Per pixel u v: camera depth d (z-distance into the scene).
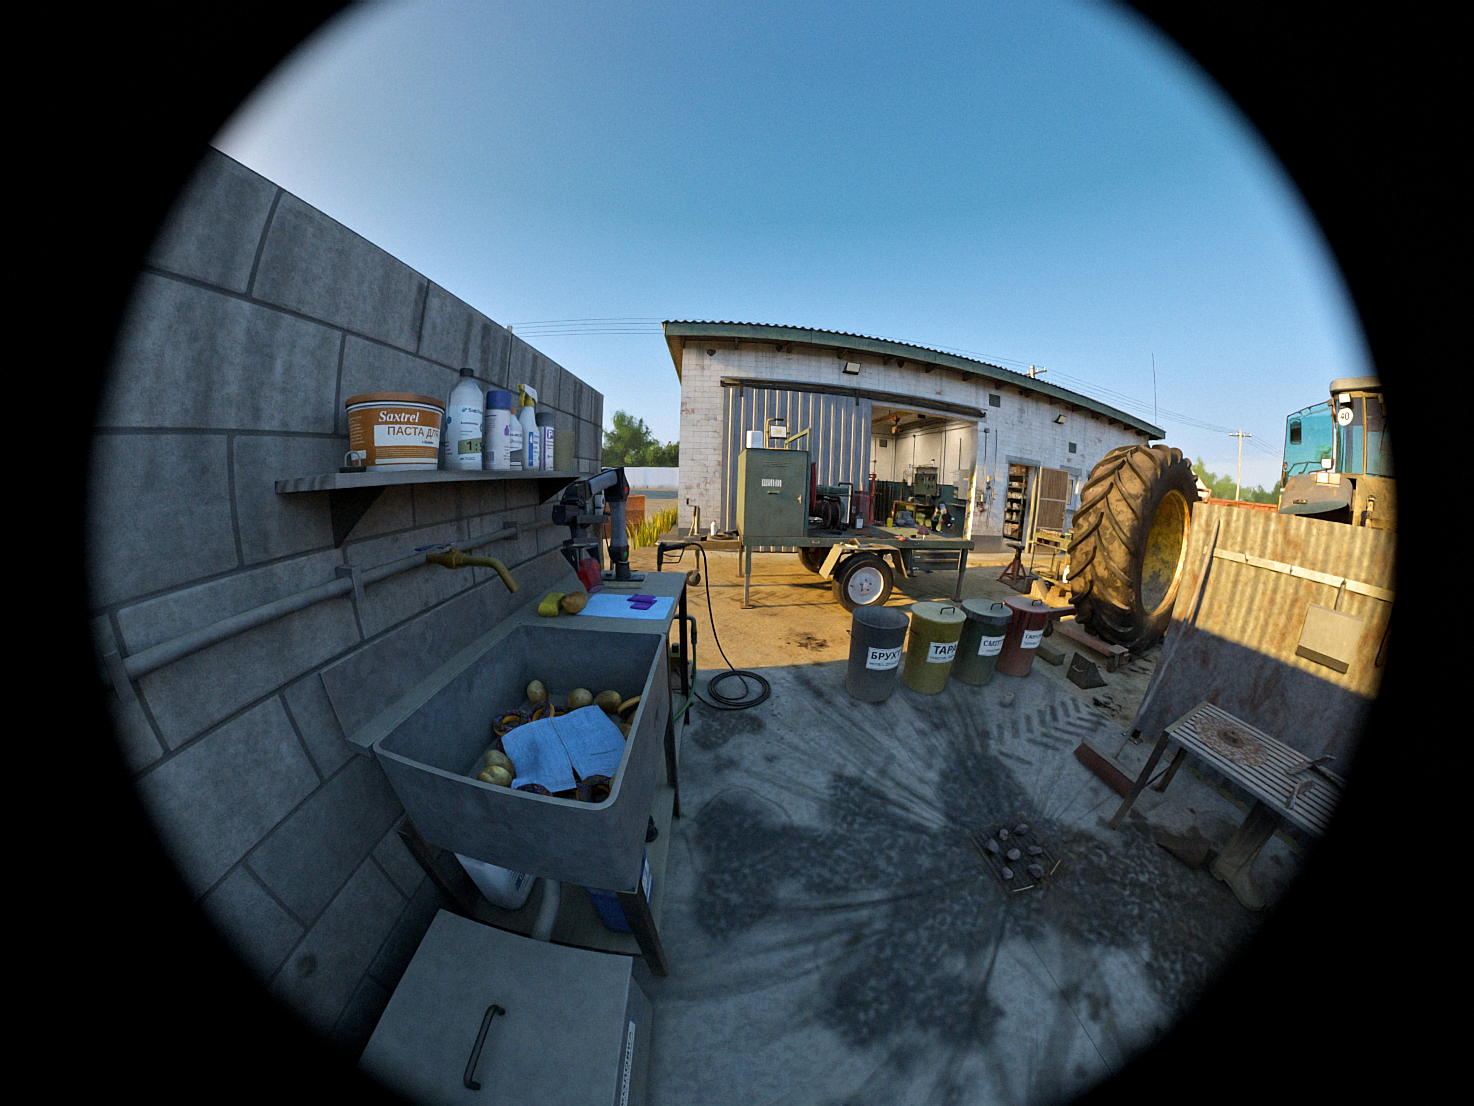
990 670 1.938
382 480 0.360
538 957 0.324
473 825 0.376
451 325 0.629
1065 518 6.561
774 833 1.052
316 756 0.282
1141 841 0.576
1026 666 1.967
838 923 0.680
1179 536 1.800
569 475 1.080
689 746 1.536
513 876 0.546
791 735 1.637
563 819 0.374
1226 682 0.648
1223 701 0.639
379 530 0.500
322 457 0.353
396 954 0.234
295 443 0.295
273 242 0.152
